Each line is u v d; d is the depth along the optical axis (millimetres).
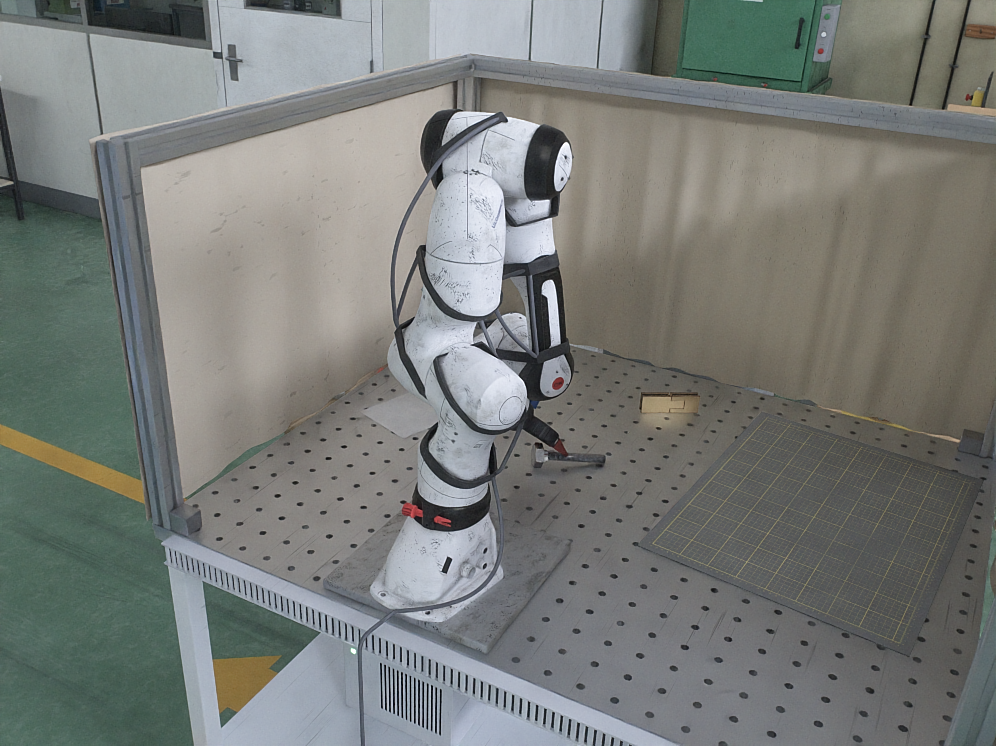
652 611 1500
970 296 1894
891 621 1494
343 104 1782
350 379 2122
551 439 1726
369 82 1843
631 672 1380
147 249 1446
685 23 5770
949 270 1897
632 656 1409
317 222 1886
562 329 1538
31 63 5393
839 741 1280
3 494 3090
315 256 1898
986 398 1950
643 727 1290
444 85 2173
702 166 2062
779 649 1433
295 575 1548
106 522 2975
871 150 1886
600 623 1471
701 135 2033
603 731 1285
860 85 6040
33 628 2546
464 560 1472
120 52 5032
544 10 4998
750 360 2172
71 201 5667
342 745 1945
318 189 1871
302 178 1808
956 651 1451
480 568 1503
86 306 4462
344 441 1926
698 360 2236
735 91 1913
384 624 1457
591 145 2157
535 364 1544
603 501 1768
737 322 2145
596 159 2165
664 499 1780
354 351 2113
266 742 1945
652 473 1859
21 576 2733
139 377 1529
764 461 1909
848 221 1964
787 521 1726
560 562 1602
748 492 1807
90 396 3692
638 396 2144
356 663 1966
